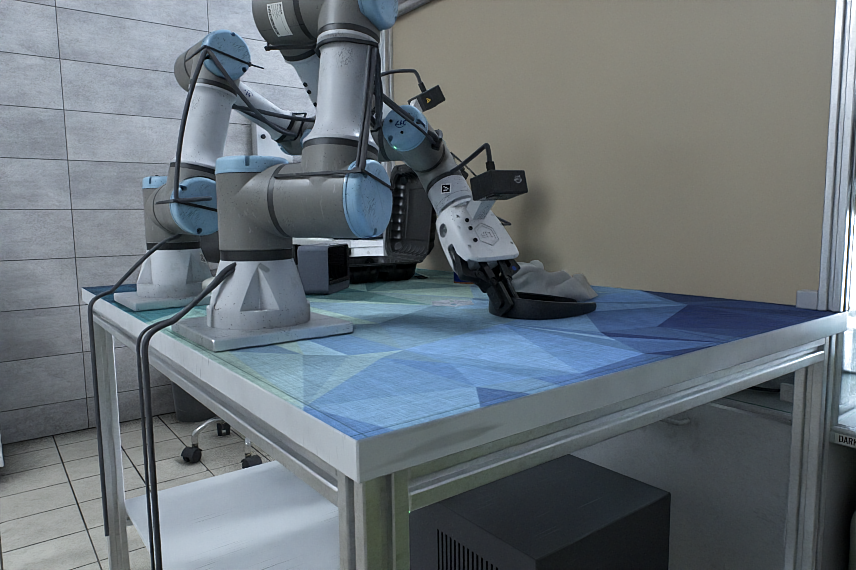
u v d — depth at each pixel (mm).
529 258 1388
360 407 466
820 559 931
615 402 564
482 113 1475
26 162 2404
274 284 734
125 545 1408
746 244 998
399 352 654
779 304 959
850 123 843
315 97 843
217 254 2060
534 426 499
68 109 2473
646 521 915
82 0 2471
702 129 1042
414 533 988
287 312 737
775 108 947
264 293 732
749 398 1181
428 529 955
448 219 879
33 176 2422
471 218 889
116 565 1400
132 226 2650
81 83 2493
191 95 913
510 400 481
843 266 865
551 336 729
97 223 2569
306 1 719
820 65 893
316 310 963
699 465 1179
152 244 1045
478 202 872
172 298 1023
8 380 2428
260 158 722
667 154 1097
